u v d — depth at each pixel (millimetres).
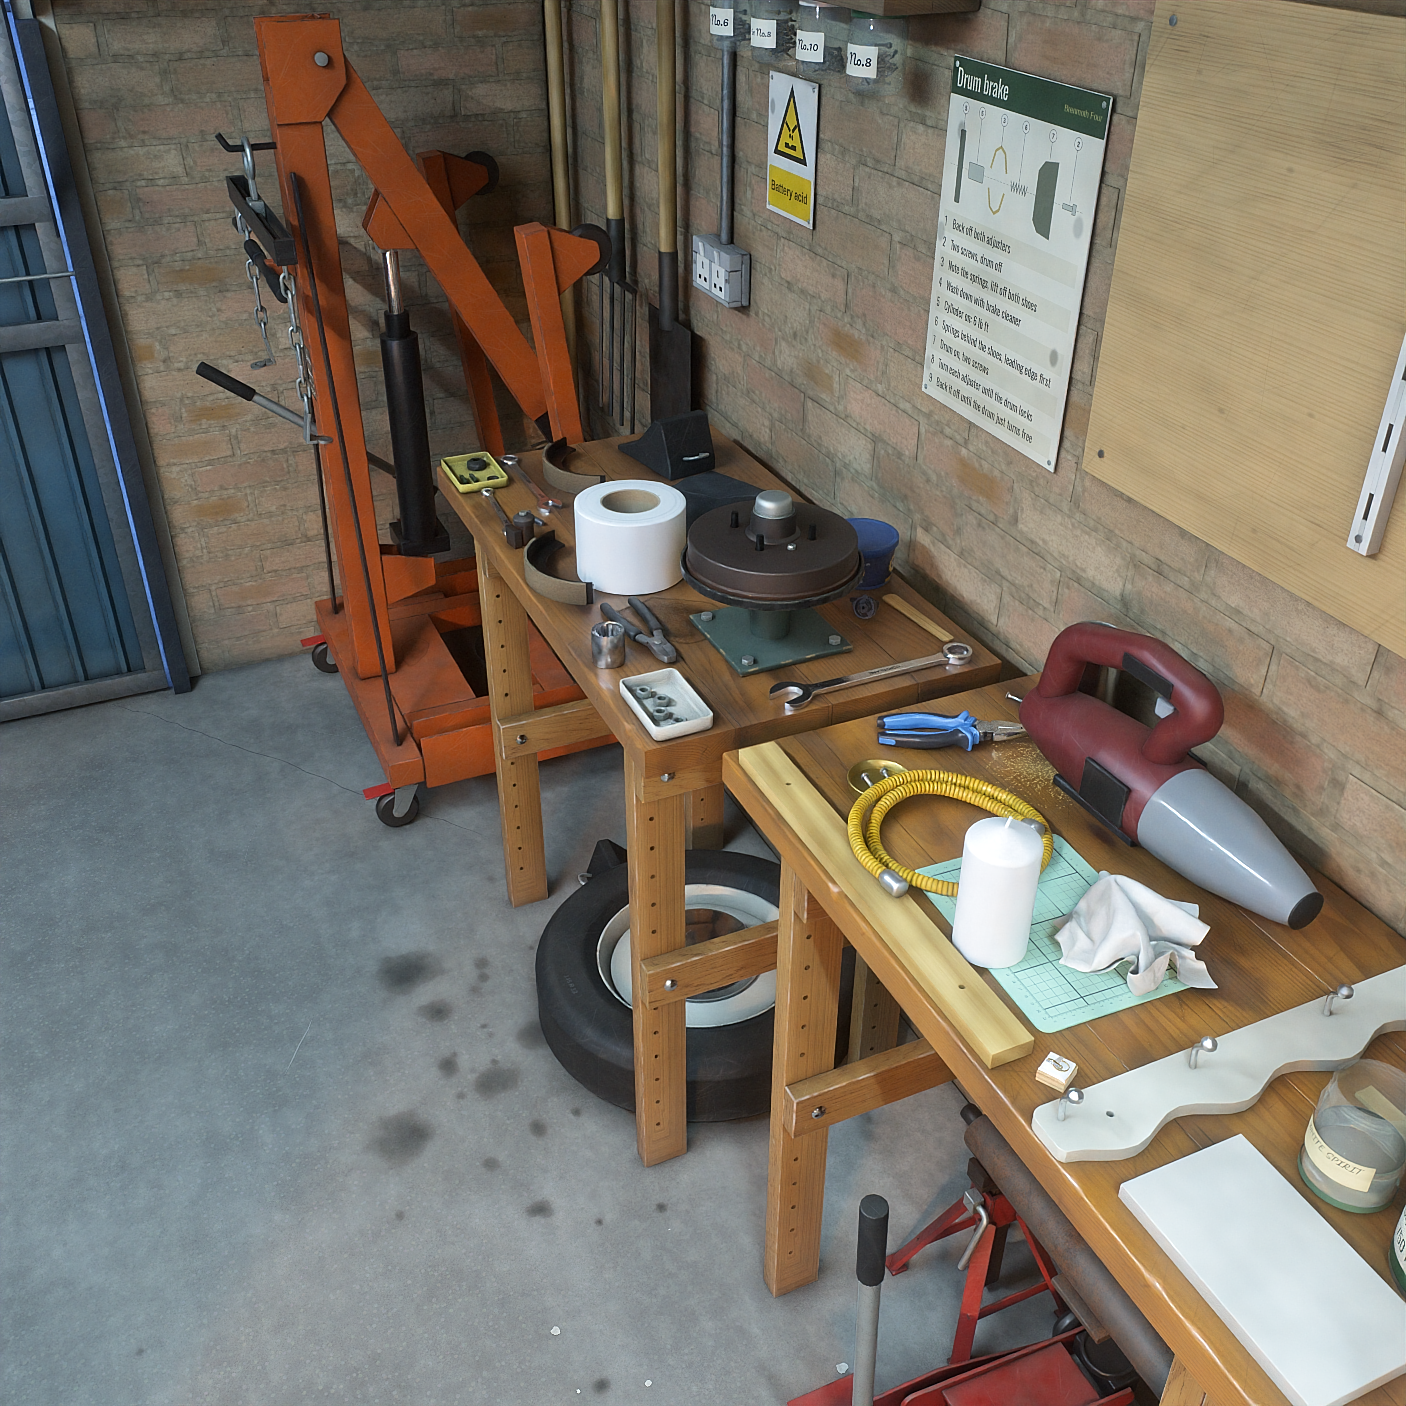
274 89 2367
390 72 2875
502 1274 1991
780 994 1669
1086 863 1427
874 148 1892
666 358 2610
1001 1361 1749
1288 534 1343
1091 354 1577
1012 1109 1162
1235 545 1410
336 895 2683
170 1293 1964
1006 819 1276
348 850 2799
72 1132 2202
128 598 3148
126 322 2904
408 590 2951
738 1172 2141
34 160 2651
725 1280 1983
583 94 2836
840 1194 2107
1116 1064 1203
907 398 1956
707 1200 2097
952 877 1408
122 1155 2164
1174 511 1481
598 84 2747
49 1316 1933
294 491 3232
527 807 2546
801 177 2079
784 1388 1848
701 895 2519
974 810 1507
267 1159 2159
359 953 2547
